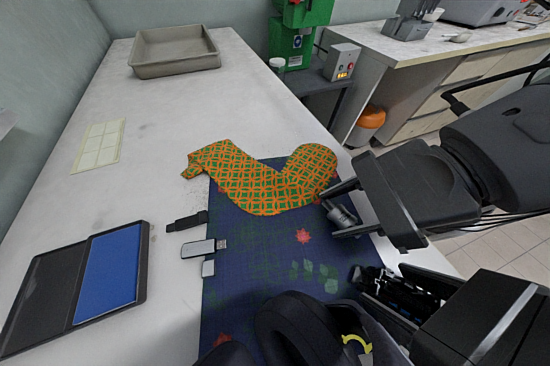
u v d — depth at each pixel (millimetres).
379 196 152
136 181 268
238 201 240
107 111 388
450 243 1055
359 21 1035
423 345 95
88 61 515
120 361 150
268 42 890
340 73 807
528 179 90
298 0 568
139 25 723
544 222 1129
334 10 939
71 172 280
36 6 394
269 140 323
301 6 612
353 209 233
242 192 249
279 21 750
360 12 995
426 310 143
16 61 311
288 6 639
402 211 136
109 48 646
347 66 789
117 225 225
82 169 283
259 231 216
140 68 456
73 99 411
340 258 196
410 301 148
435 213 122
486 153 98
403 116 1223
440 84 975
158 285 184
